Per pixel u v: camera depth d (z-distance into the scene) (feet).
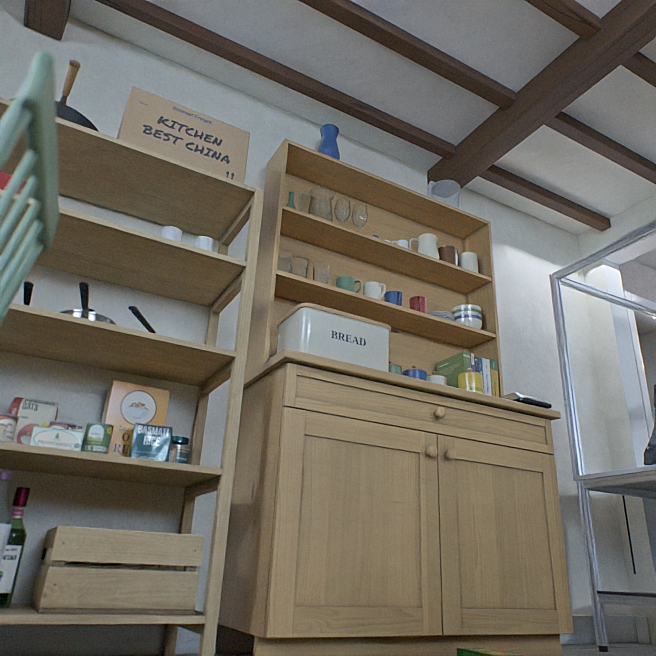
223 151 6.766
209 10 7.606
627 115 9.006
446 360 8.610
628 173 10.281
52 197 3.268
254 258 6.357
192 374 6.476
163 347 5.700
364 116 8.968
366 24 7.480
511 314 10.317
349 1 7.349
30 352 6.009
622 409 10.380
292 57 8.251
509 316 10.273
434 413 6.724
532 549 6.840
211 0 7.470
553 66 8.037
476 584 6.282
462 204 10.644
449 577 6.110
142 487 6.302
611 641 8.889
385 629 5.560
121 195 6.839
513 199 11.130
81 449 5.370
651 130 9.283
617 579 9.467
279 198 7.639
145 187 6.672
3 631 5.261
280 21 7.715
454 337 8.939
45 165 2.852
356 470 6.003
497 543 6.609
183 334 7.113
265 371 6.354
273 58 8.281
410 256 8.650
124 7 7.376
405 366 8.587
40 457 4.900
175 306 7.181
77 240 5.915
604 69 7.616
